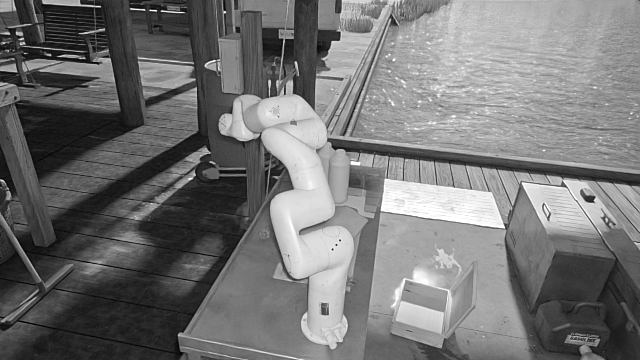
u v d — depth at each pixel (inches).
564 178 151.50
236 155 134.67
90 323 83.13
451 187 141.25
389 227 118.21
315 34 156.16
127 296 90.06
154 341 80.01
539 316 84.42
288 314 45.61
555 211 95.63
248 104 48.95
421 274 100.90
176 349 78.63
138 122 176.83
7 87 85.49
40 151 151.31
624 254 82.13
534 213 96.73
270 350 39.45
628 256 81.60
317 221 38.48
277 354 39.10
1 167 139.16
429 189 138.75
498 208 130.37
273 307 46.42
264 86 130.44
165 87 229.73
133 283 93.65
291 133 40.74
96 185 131.52
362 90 321.68
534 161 155.15
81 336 80.26
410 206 128.45
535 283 90.80
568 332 78.71
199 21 150.39
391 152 164.17
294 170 38.83
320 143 42.62
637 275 76.55
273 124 44.01
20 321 83.00
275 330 43.57
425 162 158.23
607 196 140.75
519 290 97.47
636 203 137.35
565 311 79.81
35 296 87.00
